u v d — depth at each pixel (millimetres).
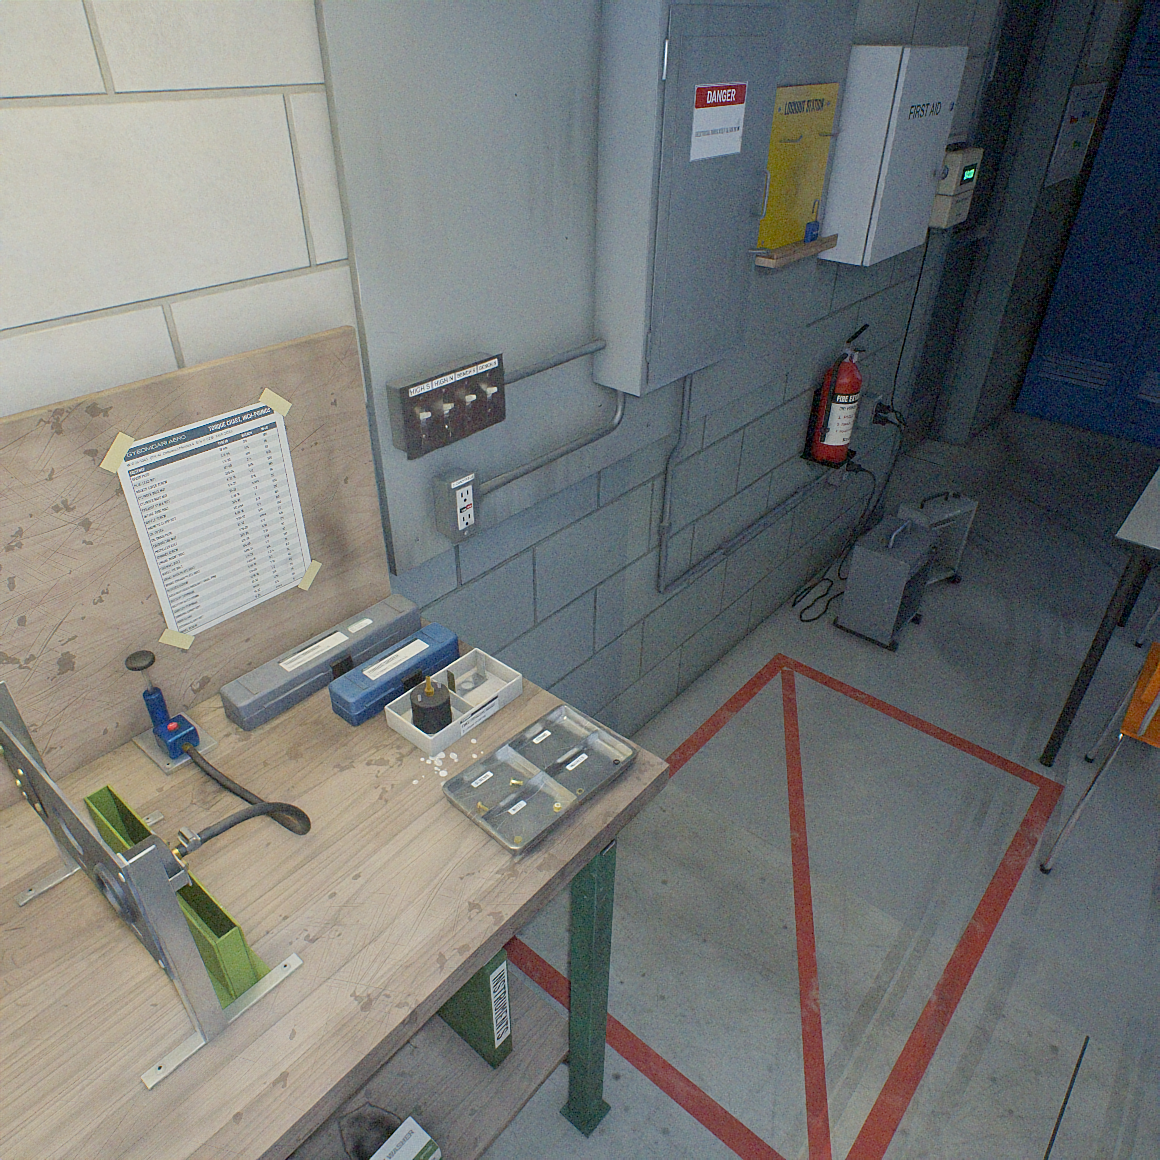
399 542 1379
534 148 1287
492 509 1528
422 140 1132
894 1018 1727
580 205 1410
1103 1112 1583
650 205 1372
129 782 1048
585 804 1028
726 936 1877
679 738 2393
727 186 1508
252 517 1120
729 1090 1606
